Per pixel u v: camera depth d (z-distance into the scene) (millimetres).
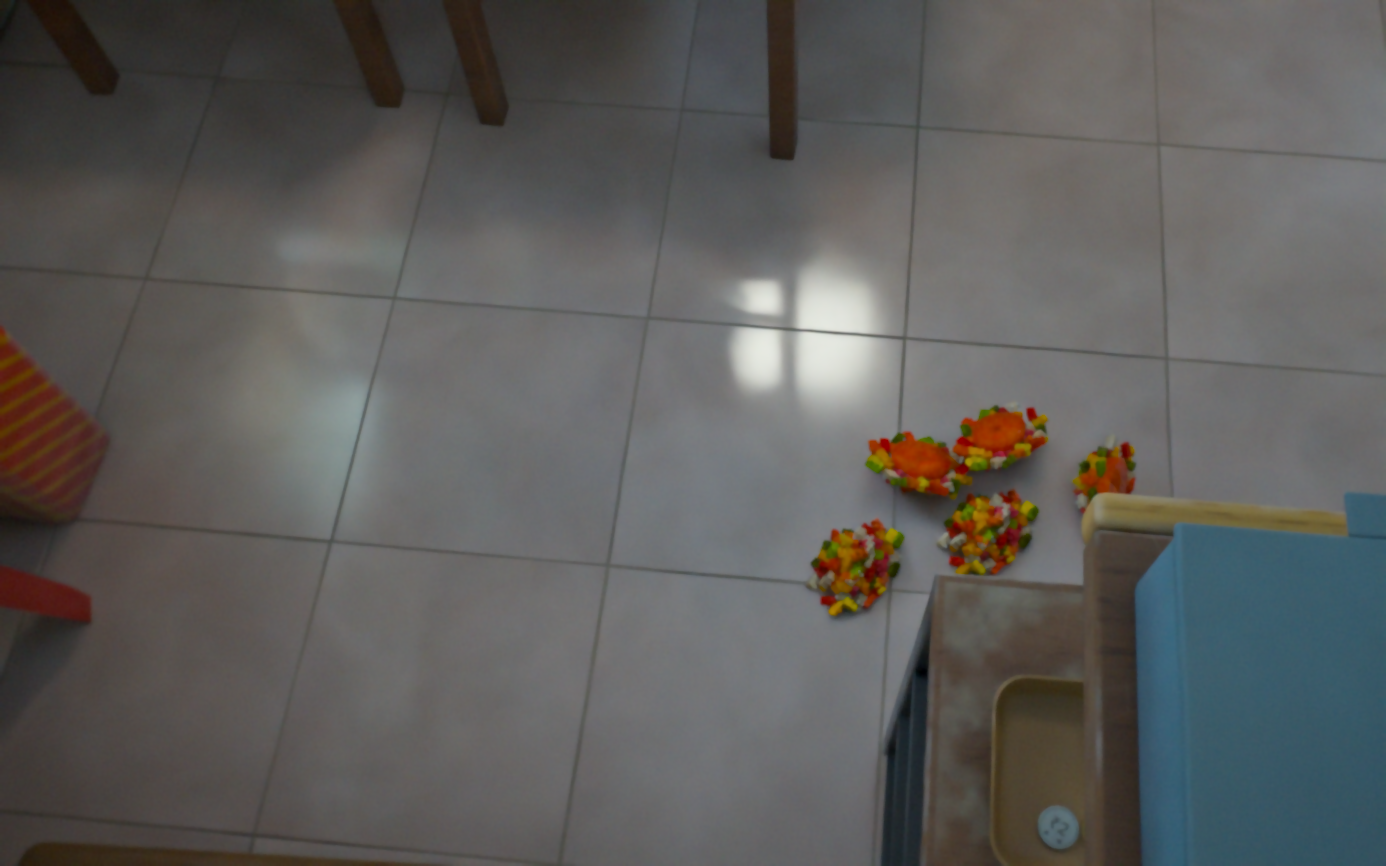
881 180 1711
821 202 1696
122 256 1661
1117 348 1601
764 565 1479
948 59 1799
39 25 1829
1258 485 1521
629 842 1348
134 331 1613
